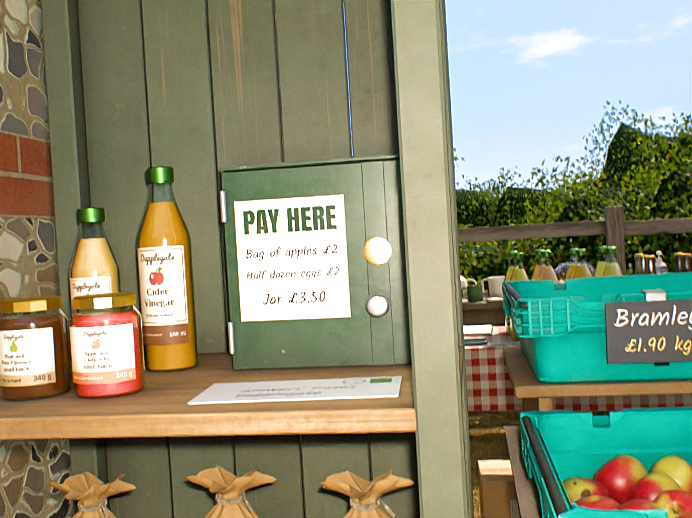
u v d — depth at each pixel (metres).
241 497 0.890
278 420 0.683
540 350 1.082
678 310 1.019
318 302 0.902
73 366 0.807
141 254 0.949
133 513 1.119
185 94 1.091
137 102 1.102
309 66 1.062
